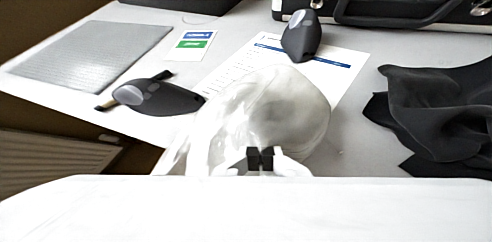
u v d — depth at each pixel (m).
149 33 0.343
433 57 0.225
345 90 0.211
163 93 0.195
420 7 0.224
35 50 0.357
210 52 0.286
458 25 0.230
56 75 0.298
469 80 0.190
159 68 0.277
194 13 0.369
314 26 0.221
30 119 0.573
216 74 0.253
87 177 0.068
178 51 0.295
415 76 0.192
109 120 0.227
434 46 0.236
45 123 0.613
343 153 0.169
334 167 0.163
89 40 0.355
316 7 0.253
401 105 0.165
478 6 0.199
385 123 0.171
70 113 0.243
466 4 0.207
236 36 0.303
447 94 0.186
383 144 0.170
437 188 0.055
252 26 0.315
